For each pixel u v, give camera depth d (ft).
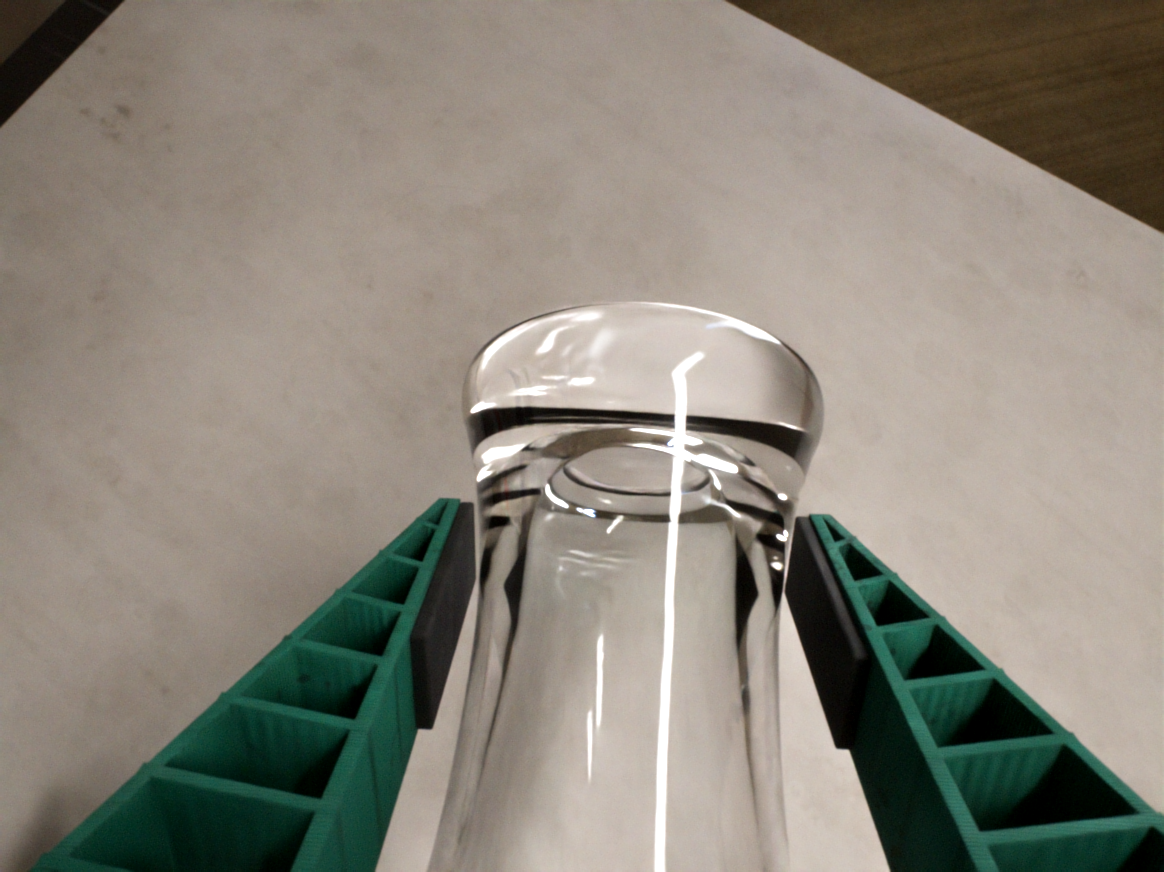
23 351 1.484
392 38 1.787
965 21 5.771
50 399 1.465
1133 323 1.832
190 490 1.452
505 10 1.850
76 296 1.526
